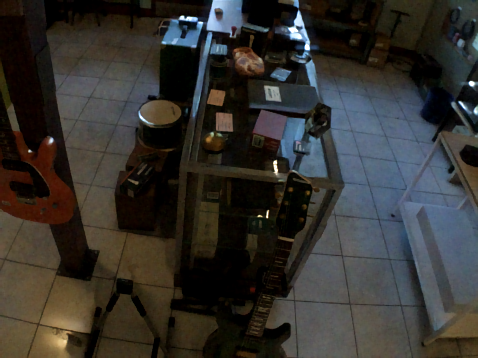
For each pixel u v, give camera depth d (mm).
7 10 914
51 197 1207
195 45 2259
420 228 2098
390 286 1961
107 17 4136
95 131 2647
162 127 2149
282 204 960
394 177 2647
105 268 1869
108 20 4076
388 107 3369
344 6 3996
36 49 1043
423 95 3566
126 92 3047
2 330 1535
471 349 1684
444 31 3588
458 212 2091
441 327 1577
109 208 2159
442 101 3084
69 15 4104
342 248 2131
